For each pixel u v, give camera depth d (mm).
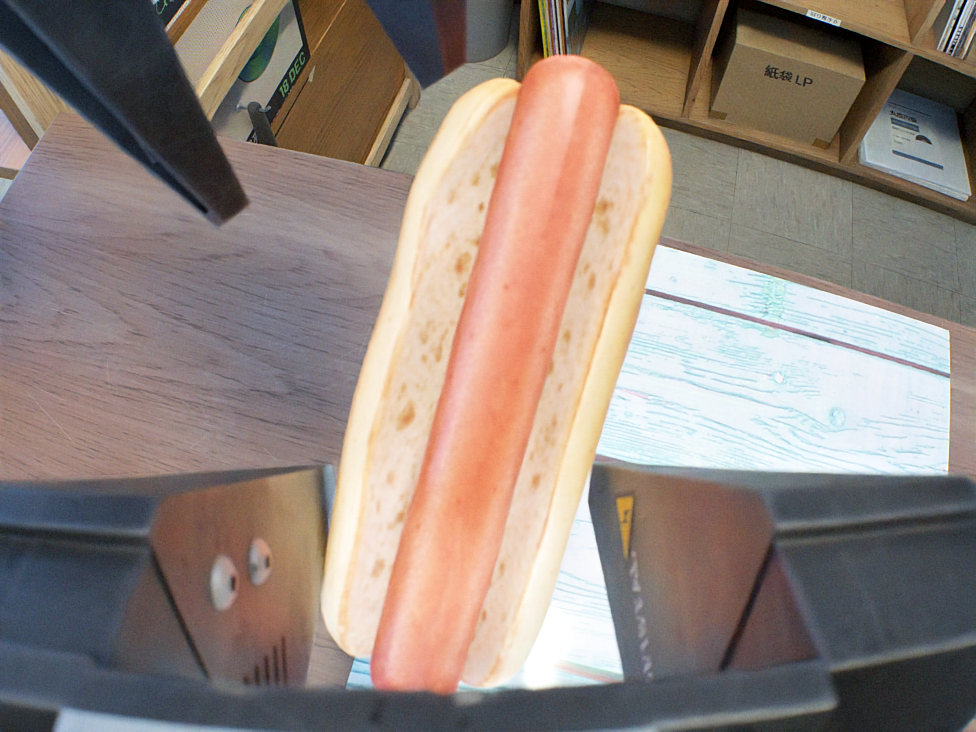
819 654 51
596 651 377
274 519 102
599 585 392
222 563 75
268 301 461
